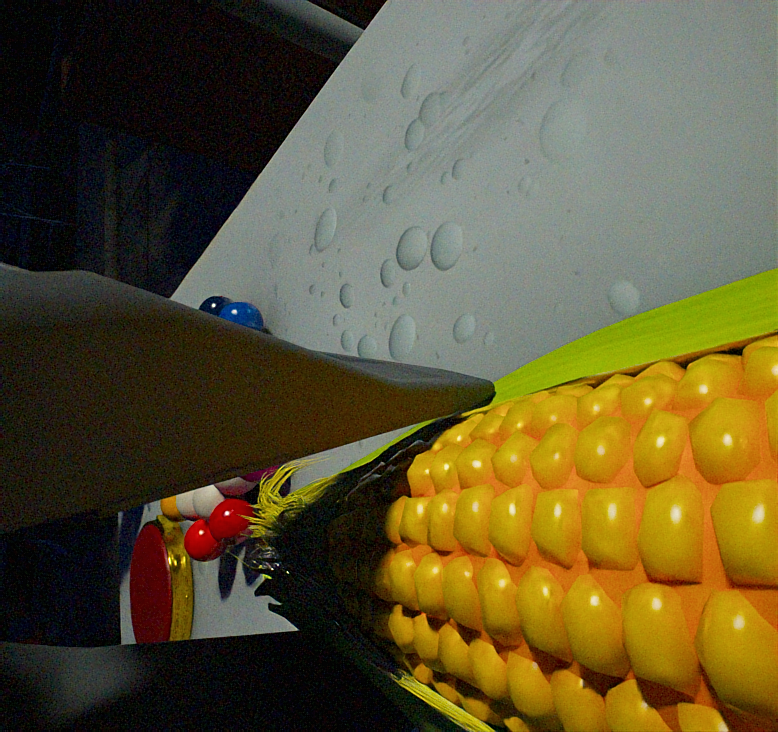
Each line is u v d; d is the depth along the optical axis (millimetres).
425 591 68
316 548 104
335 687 104
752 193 95
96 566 3487
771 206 92
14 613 4446
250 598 225
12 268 93
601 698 51
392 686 88
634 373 74
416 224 163
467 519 65
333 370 68
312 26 508
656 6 111
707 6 103
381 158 180
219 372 56
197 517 238
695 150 103
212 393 56
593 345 92
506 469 64
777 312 69
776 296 72
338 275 194
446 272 152
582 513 52
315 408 67
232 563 240
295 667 109
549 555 55
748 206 95
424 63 167
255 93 1384
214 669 108
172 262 2781
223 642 114
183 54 1246
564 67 127
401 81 175
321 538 103
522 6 138
